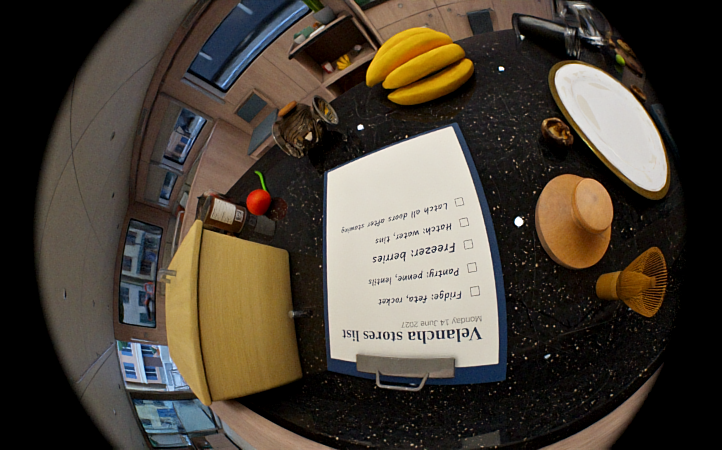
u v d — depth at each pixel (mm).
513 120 189
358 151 315
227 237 246
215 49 1920
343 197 300
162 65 703
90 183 446
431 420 138
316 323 279
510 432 72
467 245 194
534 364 125
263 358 225
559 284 133
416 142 255
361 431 141
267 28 1965
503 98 199
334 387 236
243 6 1336
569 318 117
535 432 55
